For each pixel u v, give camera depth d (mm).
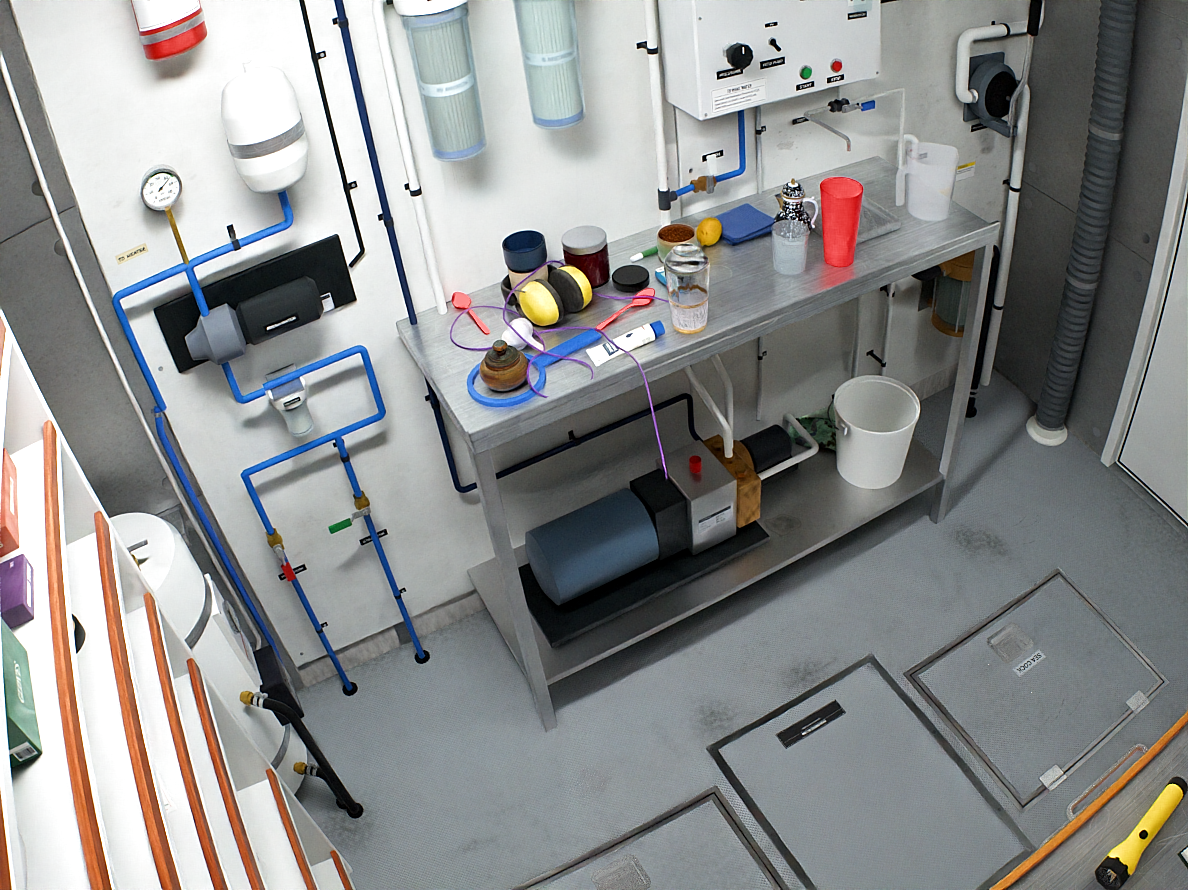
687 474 2138
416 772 2076
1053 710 1981
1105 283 2274
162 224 1449
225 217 1502
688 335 1660
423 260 1744
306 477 1901
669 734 2091
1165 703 1922
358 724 2183
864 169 2069
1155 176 1947
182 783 1019
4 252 1323
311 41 1383
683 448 2201
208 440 1736
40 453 997
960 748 1957
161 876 740
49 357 1474
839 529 2246
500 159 1694
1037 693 2023
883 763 1960
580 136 1742
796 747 2023
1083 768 1852
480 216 1746
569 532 2051
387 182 1615
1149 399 2295
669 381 2234
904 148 2096
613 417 2217
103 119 1289
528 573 2225
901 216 1902
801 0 1617
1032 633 2150
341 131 1516
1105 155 1986
